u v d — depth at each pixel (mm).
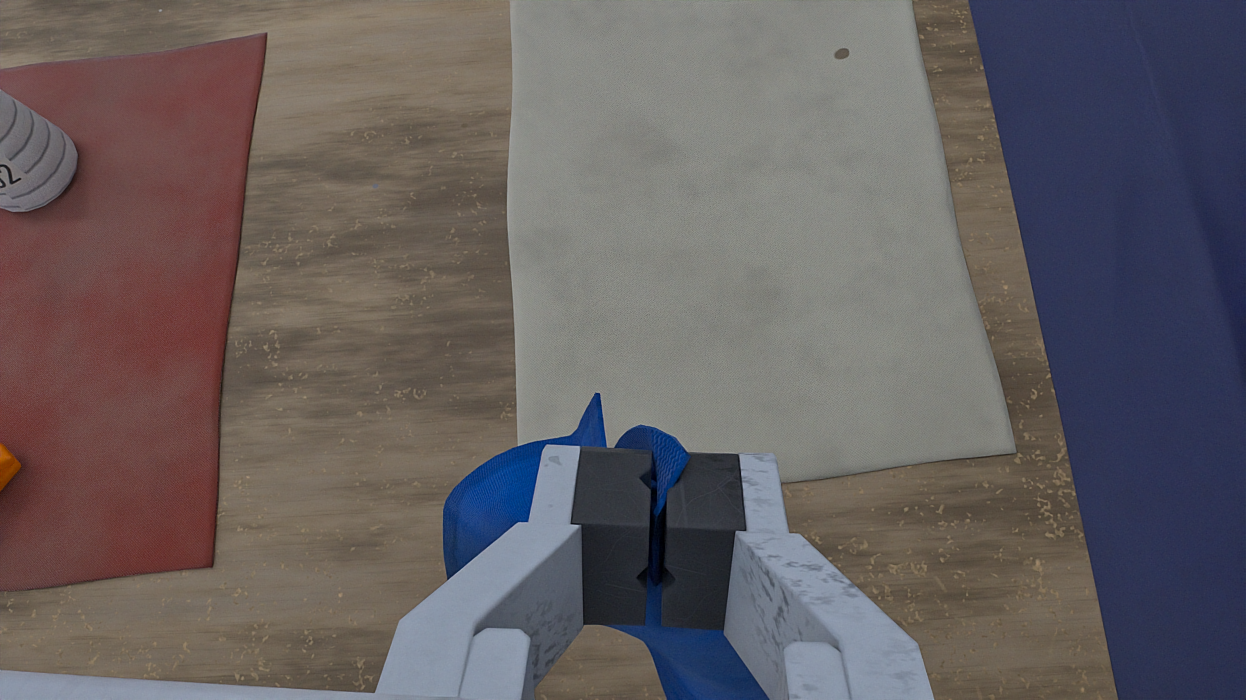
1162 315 504
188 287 553
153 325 545
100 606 488
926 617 457
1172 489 470
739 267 532
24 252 571
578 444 140
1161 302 507
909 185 543
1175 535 462
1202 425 480
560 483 108
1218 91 552
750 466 112
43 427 527
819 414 497
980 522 472
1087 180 537
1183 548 459
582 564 106
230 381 530
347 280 548
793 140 559
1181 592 452
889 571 466
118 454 518
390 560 486
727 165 557
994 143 551
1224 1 576
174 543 496
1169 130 543
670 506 105
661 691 453
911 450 486
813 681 82
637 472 110
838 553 471
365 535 492
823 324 516
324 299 545
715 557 104
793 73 578
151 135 596
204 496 504
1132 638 446
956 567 465
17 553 500
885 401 497
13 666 479
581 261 541
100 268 562
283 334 538
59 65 622
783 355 511
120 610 486
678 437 498
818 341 512
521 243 547
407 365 526
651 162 561
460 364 523
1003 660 447
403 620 88
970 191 540
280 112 596
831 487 484
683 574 106
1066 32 575
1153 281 511
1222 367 490
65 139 578
